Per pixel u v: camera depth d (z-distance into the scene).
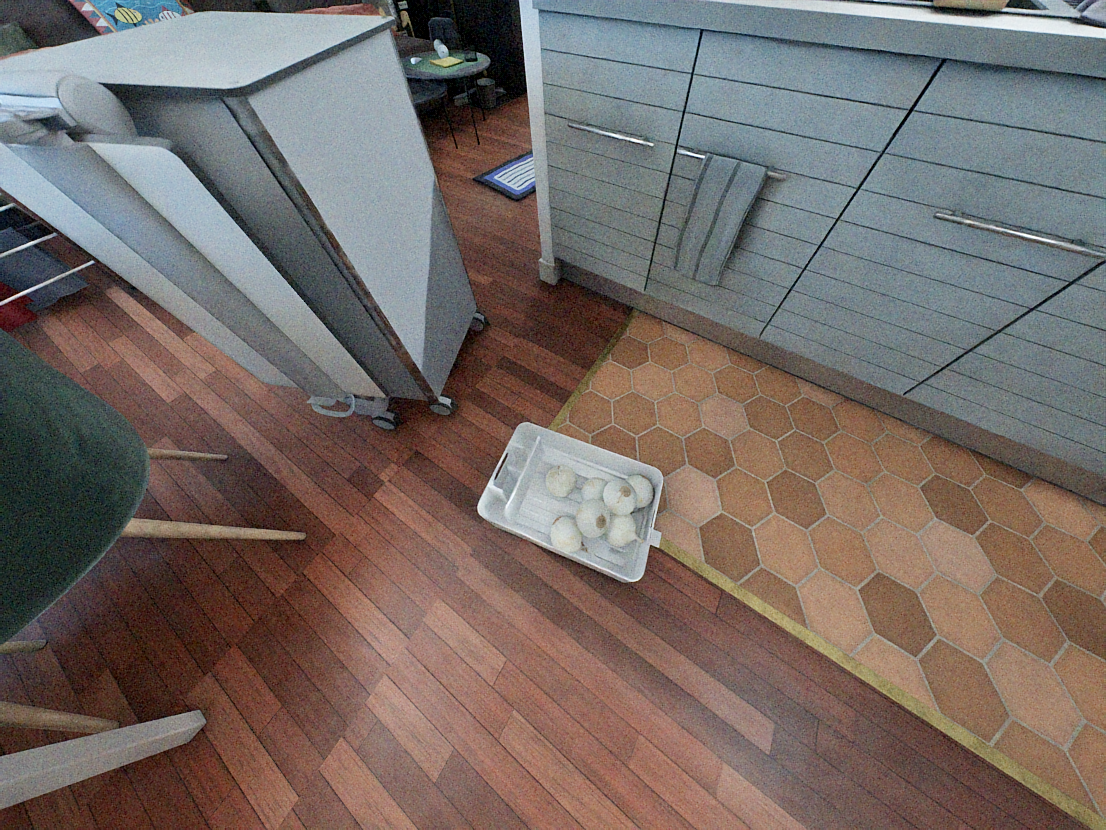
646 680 0.741
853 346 0.968
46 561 0.482
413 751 0.679
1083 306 0.666
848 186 0.734
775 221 0.856
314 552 0.887
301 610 0.814
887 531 0.918
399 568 0.866
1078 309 0.673
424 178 0.856
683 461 1.033
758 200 0.844
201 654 0.767
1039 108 0.541
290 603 0.823
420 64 2.166
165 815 0.631
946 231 0.698
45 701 0.721
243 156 0.493
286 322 0.640
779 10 0.603
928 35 0.538
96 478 0.531
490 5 2.771
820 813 0.633
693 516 0.940
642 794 0.646
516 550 0.890
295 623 0.800
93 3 1.554
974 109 0.575
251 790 0.649
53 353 1.280
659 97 0.807
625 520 0.820
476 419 1.117
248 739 0.689
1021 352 0.769
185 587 0.842
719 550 0.891
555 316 1.397
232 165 0.506
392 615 0.809
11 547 0.448
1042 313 0.705
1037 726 0.700
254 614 0.810
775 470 1.017
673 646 0.775
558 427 1.100
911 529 0.921
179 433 1.087
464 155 2.294
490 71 3.128
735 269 1.000
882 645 0.777
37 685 0.736
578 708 0.715
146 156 0.403
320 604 0.821
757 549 0.892
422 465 1.025
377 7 2.648
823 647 0.773
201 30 0.599
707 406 1.147
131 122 0.439
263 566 0.869
